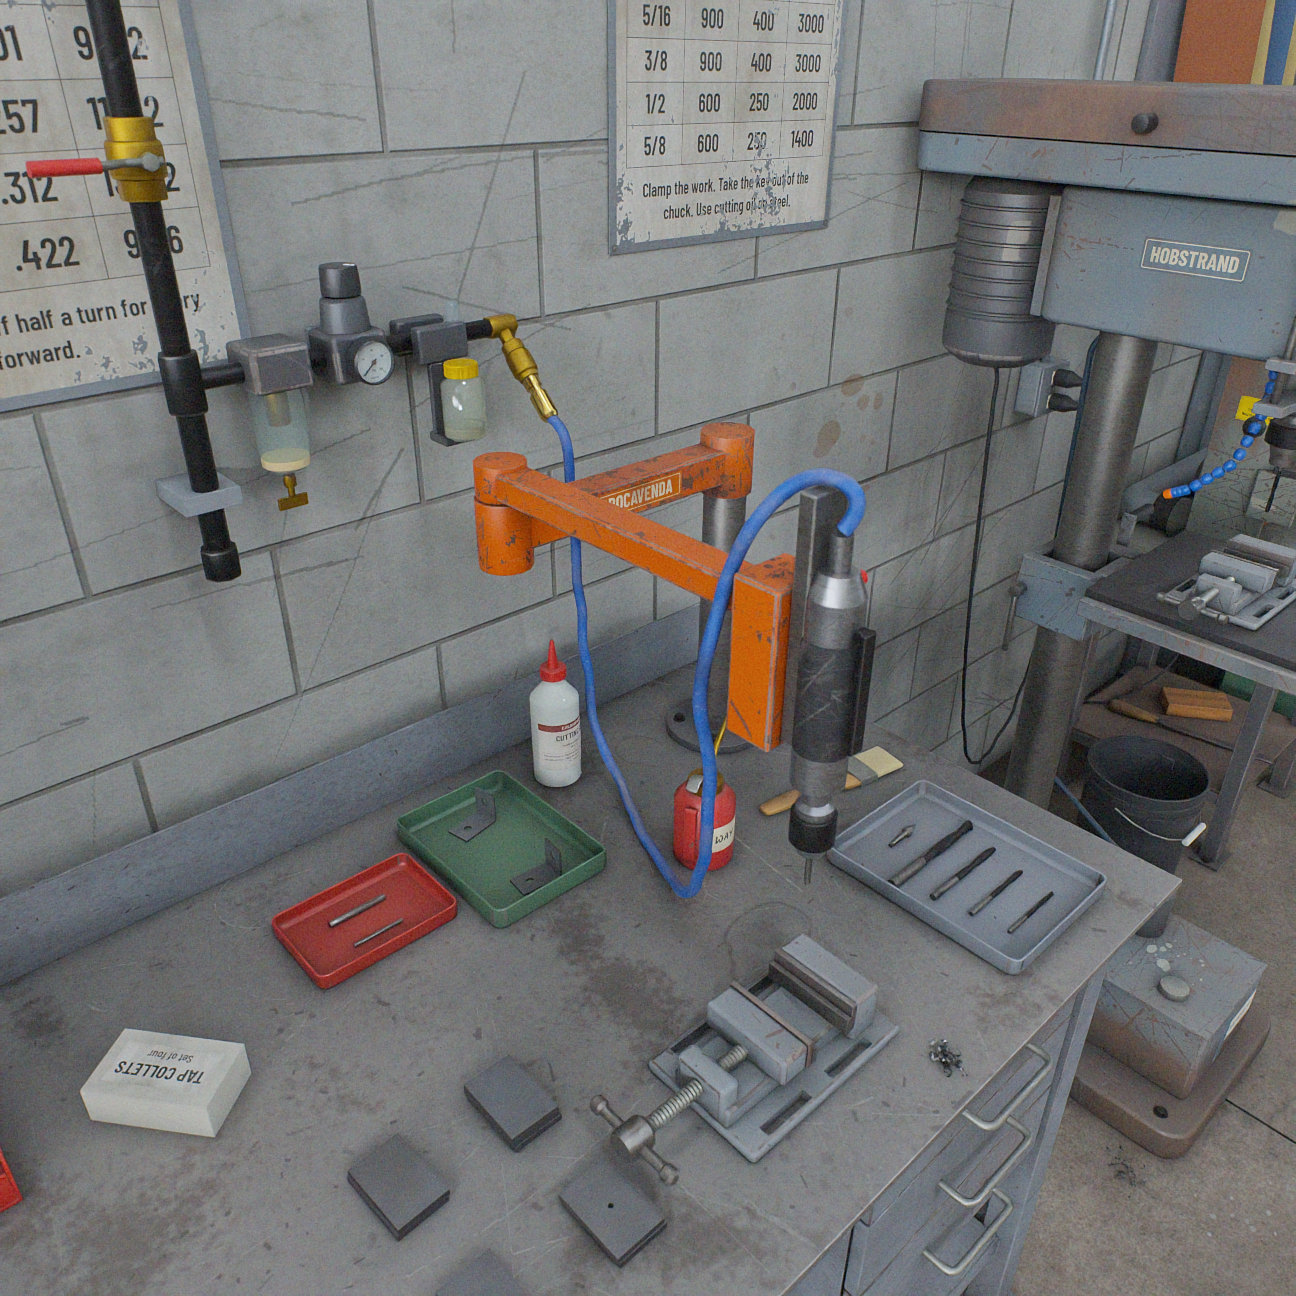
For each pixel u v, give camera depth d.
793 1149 0.946
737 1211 0.895
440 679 1.490
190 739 1.261
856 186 1.702
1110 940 1.172
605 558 1.625
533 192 1.304
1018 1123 1.258
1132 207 1.527
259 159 1.075
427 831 1.318
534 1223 0.884
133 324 1.048
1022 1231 1.576
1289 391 1.510
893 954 1.151
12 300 0.971
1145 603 1.647
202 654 1.231
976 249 1.736
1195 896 2.512
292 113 1.080
